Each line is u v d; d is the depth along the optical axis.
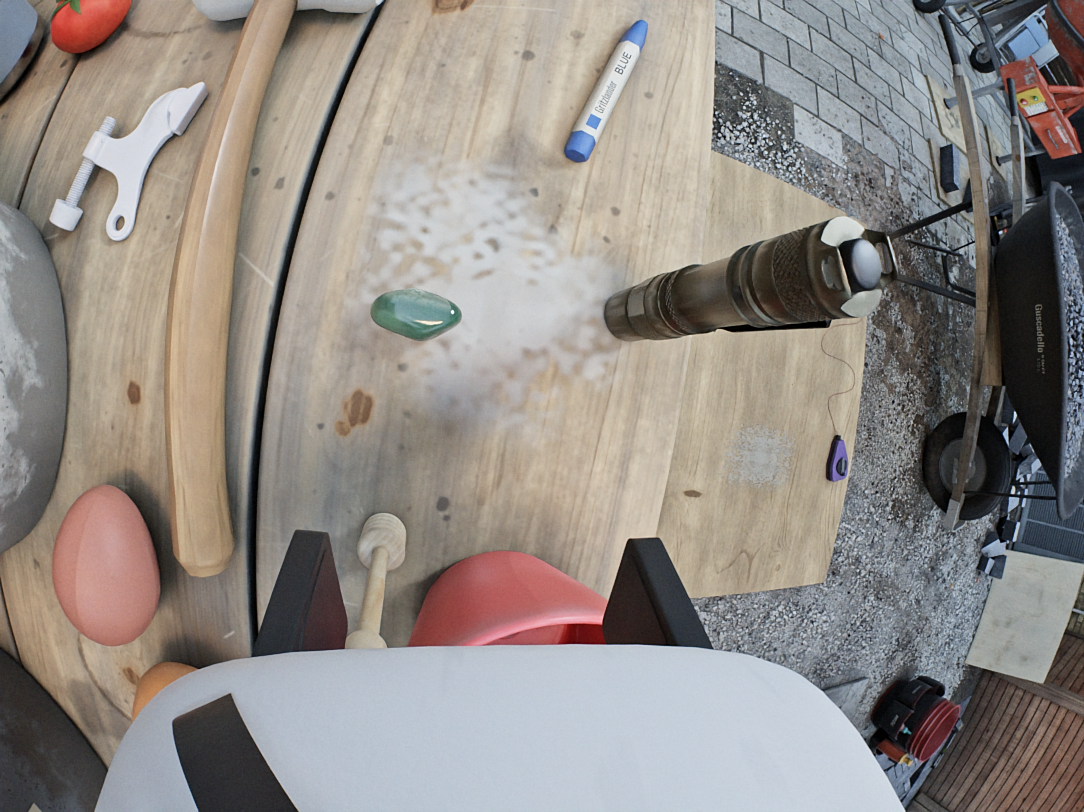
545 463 0.228
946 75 1.520
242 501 0.192
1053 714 1.284
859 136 1.295
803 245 0.102
